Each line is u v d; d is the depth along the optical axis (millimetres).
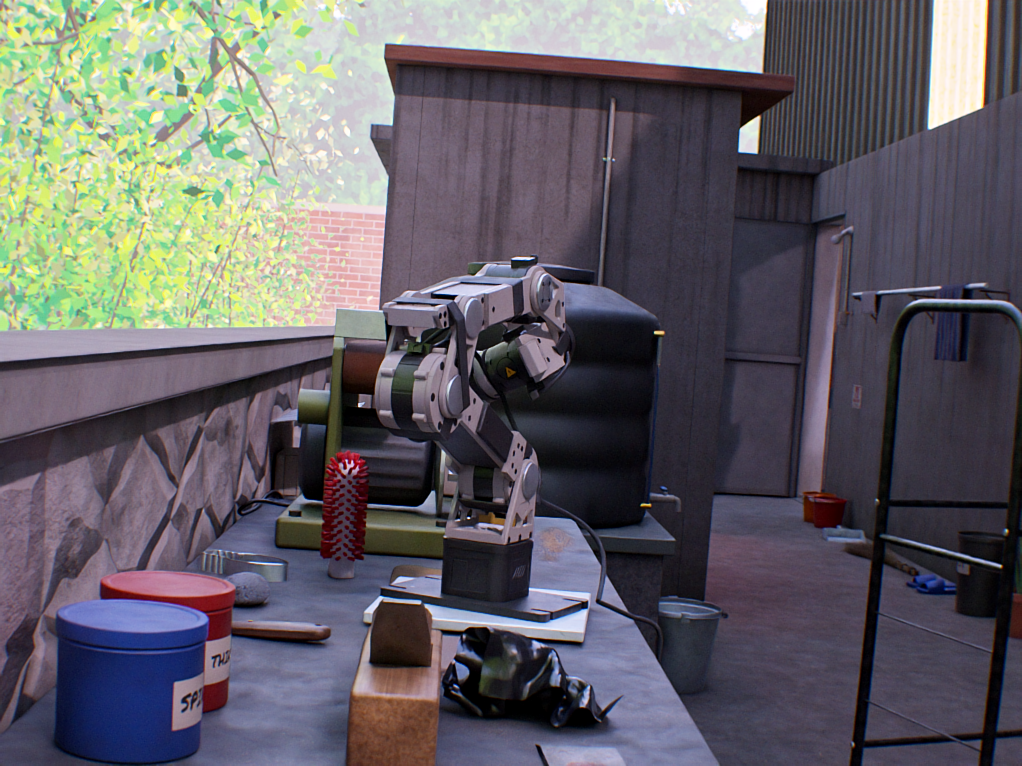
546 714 1286
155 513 1715
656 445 6169
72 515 1323
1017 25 7204
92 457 1387
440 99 6103
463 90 6103
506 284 1625
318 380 3693
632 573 4363
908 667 5278
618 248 6138
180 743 1067
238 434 2359
